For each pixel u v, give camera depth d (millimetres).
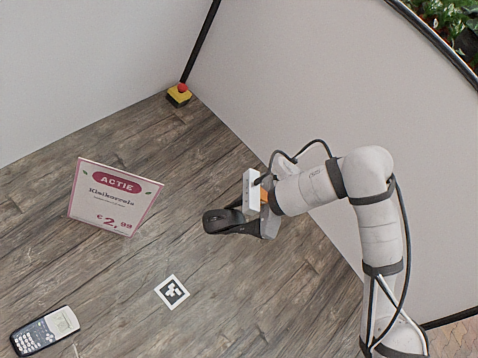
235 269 1076
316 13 781
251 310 1023
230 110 1257
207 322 1009
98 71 1052
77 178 928
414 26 561
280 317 1014
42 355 968
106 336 991
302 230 1137
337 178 511
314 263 1088
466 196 629
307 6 791
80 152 1235
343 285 1057
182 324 1006
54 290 1041
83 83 1064
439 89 590
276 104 1068
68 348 977
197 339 989
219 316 1016
